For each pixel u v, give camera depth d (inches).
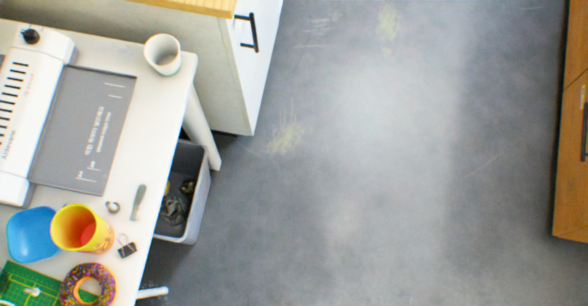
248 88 63.56
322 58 81.13
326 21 82.68
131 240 45.16
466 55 81.21
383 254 73.78
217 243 74.20
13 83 44.99
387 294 72.45
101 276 43.14
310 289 72.63
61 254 44.88
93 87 46.92
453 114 78.85
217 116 69.26
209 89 61.37
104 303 42.64
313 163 77.03
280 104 79.30
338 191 76.00
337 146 77.66
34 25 50.20
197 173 75.71
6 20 50.33
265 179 76.46
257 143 77.80
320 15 82.94
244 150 77.54
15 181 43.53
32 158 44.87
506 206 75.42
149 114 47.96
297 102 79.37
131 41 53.63
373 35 82.07
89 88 46.90
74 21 51.92
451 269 73.26
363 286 72.71
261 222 74.92
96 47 49.61
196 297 72.39
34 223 45.27
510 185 76.17
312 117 78.78
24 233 45.02
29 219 45.16
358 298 72.32
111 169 46.70
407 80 80.21
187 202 75.45
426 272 73.16
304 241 74.25
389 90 79.82
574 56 74.33
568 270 73.19
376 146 77.65
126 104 46.52
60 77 47.17
